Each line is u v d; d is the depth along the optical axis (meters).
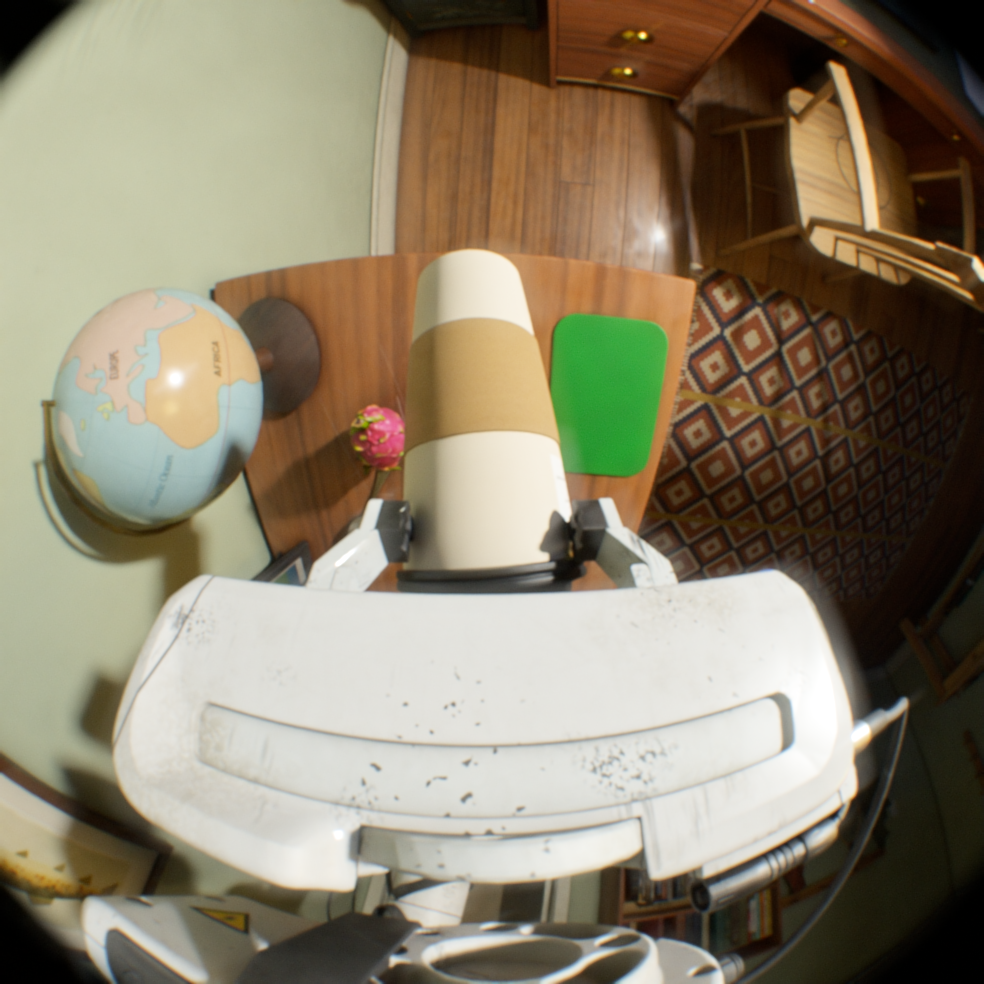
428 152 0.871
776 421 1.134
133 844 0.170
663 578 0.100
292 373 0.453
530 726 0.063
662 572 0.102
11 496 0.154
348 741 0.060
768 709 0.060
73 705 0.194
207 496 0.281
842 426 1.071
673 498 1.368
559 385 0.438
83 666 0.232
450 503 0.129
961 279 0.154
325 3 0.262
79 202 0.144
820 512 1.277
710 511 1.370
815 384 1.026
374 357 0.453
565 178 0.875
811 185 0.420
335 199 0.687
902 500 1.140
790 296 0.902
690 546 1.470
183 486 0.242
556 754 0.060
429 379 0.145
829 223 0.403
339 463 0.545
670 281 0.354
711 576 1.539
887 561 1.331
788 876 0.709
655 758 0.057
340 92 0.509
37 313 0.152
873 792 0.863
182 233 0.332
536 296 0.390
